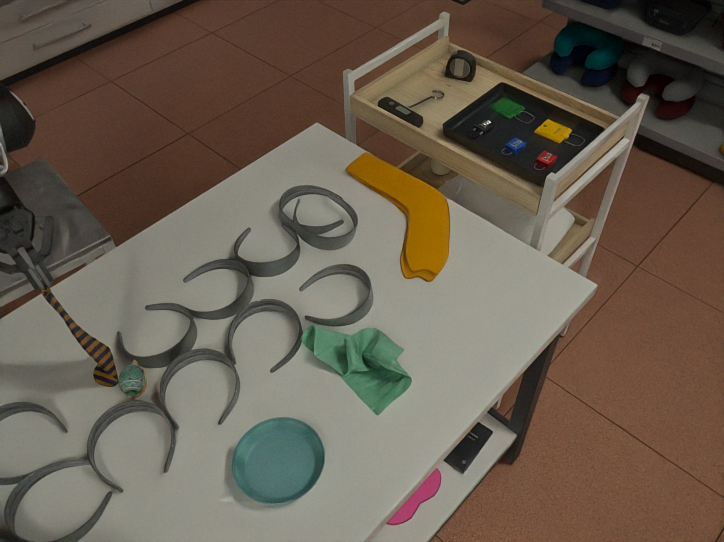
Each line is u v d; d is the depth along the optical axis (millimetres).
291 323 1266
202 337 1248
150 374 1196
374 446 1095
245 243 1408
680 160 2673
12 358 1225
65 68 3252
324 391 1166
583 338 2140
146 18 3508
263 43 3380
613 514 1765
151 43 3396
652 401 1986
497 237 1407
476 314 1272
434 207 1443
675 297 2245
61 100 3074
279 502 1018
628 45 2860
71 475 1072
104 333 1258
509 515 1767
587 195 2587
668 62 2648
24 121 1073
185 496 1045
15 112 1058
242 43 3383
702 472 1838
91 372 1201
